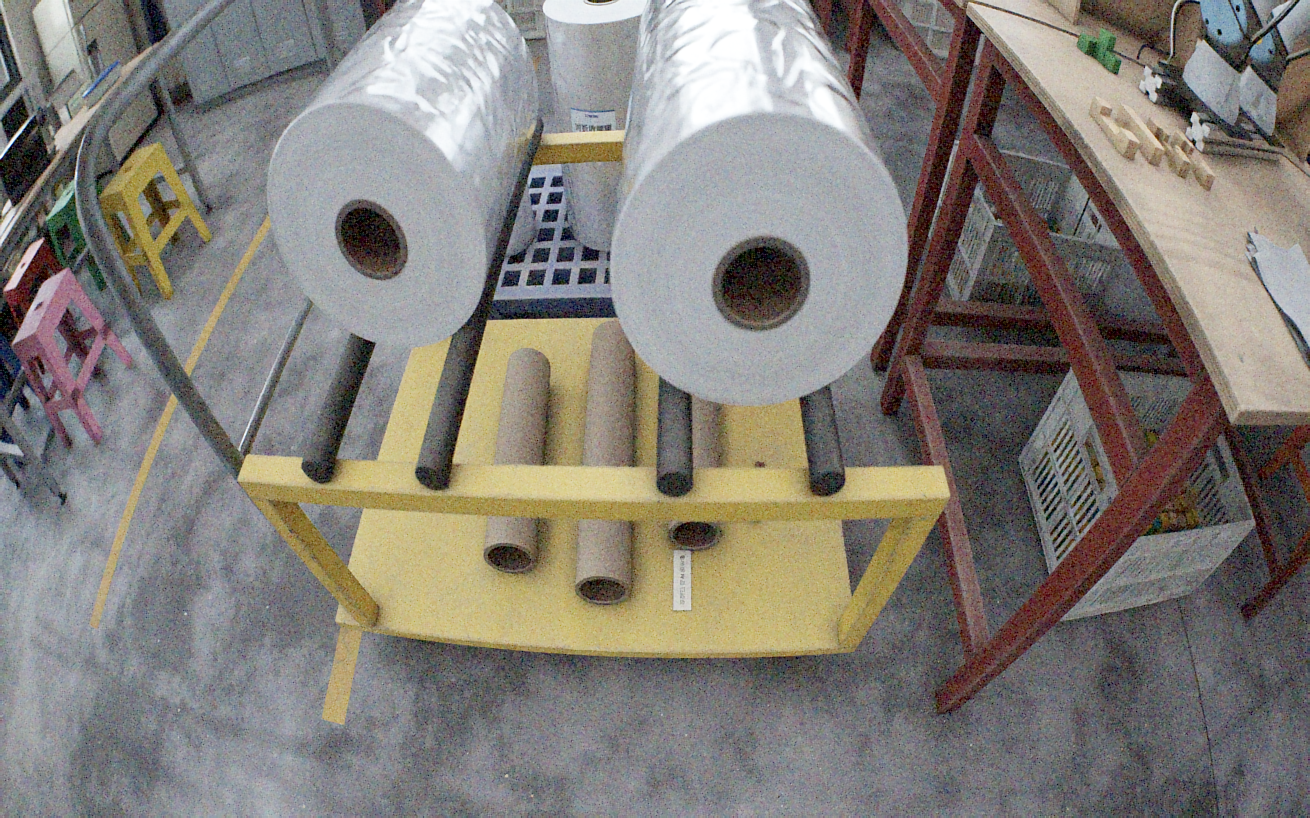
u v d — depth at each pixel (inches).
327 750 35.39
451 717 37.57
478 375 45.77
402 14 21.86
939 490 22.02
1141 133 19.64
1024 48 25.05
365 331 24.98
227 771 33.15
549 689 38.96
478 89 21.95
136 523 44.71
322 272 22.46
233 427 51.81
